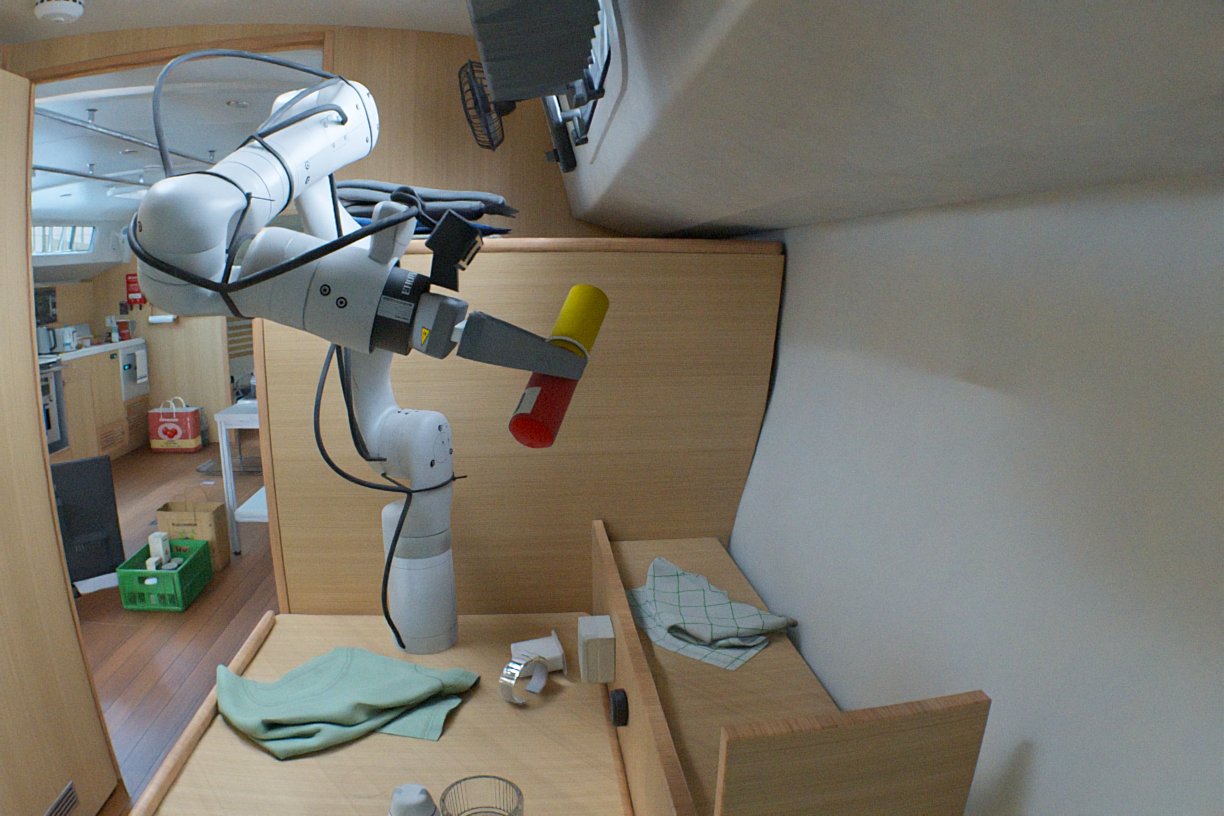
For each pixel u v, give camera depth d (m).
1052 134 0.289
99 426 5.018
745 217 0.900
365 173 1.541
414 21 1.435
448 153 1.552
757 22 0.292
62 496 2.859
